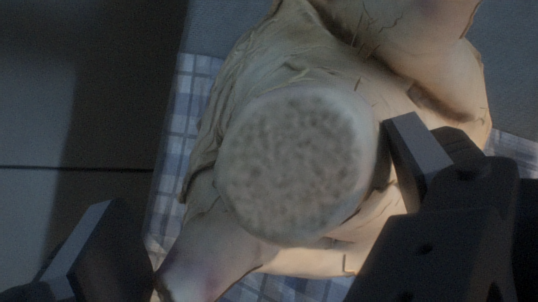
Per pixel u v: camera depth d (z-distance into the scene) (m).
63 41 0.621
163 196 0.394
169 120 0.394
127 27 0.686
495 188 0.093
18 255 0.631
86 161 0.679
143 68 0.720
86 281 0.117
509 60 0.304
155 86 0.742
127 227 0.145
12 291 0.107
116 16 0.670
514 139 0.300
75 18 0.627
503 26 0.306
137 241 0.149
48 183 0.643
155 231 0.395
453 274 0.067
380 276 0.071
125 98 0.706
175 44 0.755
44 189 0.640
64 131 0.646
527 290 0.098
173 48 0.754
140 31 0.703
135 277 0.142
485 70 0.309
